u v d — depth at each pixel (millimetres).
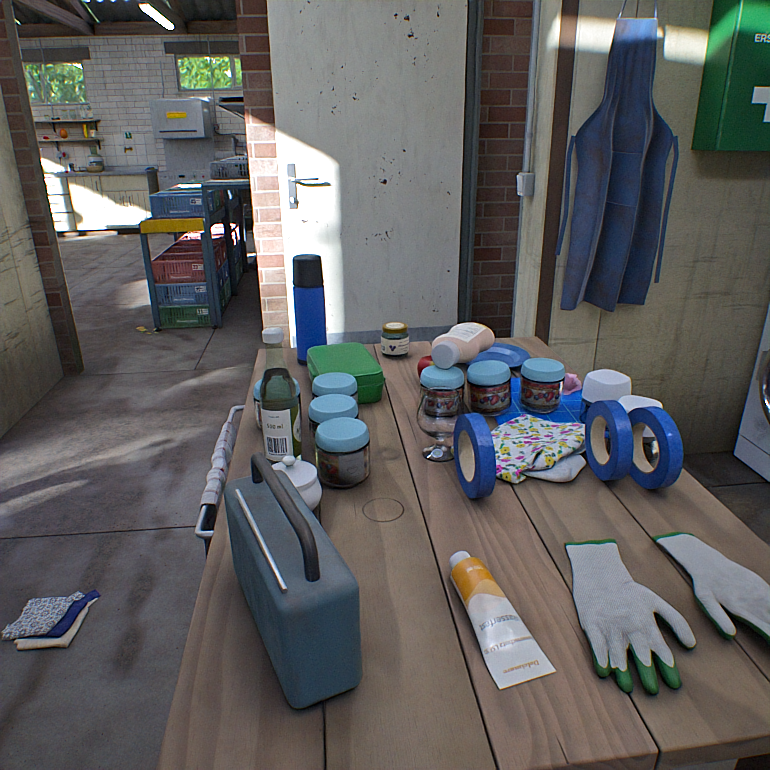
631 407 1002
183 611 1709
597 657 615
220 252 4672
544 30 1928
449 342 1170
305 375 1406
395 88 2866
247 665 631
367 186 3019
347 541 828
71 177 8230
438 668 626
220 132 8871
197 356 3727
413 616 696
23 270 3009
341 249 3117
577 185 2000
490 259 3456
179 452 2586
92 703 1421
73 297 5190
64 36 8154
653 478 911
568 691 596
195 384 3302
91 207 8413
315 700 571
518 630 655
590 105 1932
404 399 1272
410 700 590
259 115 3026
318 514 890
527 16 2984
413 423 1166
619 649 624
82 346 3937
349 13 2707
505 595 726
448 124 2974
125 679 1488
